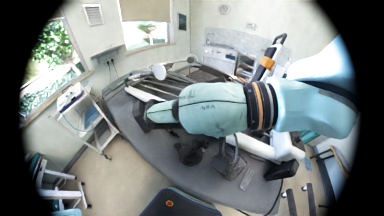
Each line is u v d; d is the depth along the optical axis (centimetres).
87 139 69.2
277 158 15.6
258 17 62.9
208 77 33.9
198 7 103.8
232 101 6.7
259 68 18.2
